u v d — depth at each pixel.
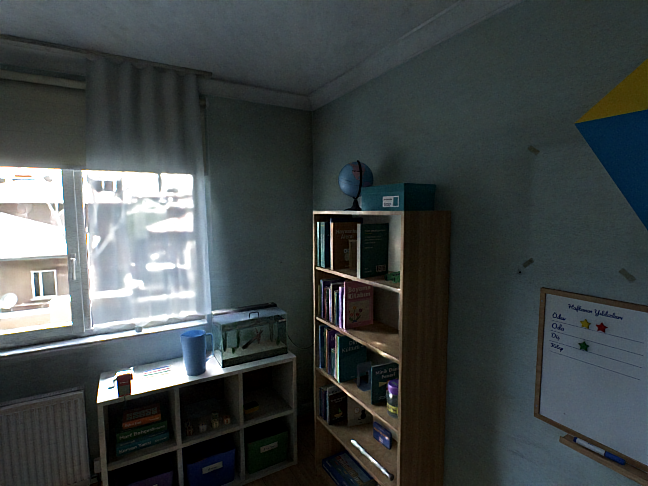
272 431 2.631
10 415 1.840
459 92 1.542
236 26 1.616
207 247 2.245
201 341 2.065
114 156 1.952
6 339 1.922
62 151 1.932
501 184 1.394
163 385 1.950
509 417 1.413
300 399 2.840
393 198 1.574
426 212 1.516
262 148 2.522
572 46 1.153
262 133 2.513
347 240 2.044
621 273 1.070
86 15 1.514
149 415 2.043
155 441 2.001
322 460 2.256
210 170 2.352
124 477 2.171
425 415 1.612
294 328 2.763
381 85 1.990
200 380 2.026
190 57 1.938
